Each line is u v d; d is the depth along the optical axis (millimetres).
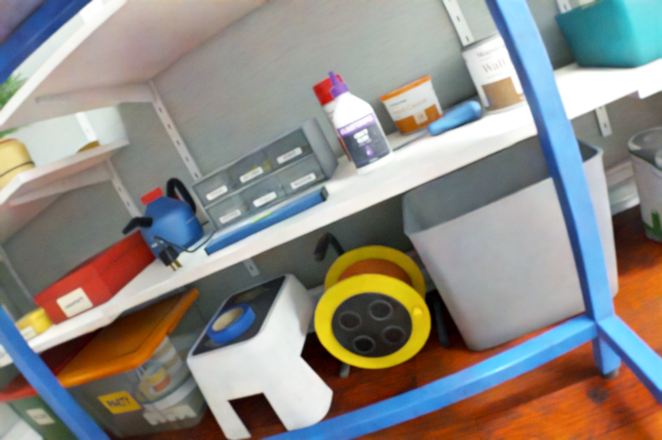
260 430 798
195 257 691
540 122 402
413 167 535
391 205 977
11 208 779
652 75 448
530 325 681
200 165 1007
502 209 598
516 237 615
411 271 867
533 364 491
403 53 846
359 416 540
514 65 396
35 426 1076
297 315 879
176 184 917
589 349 577
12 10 334
